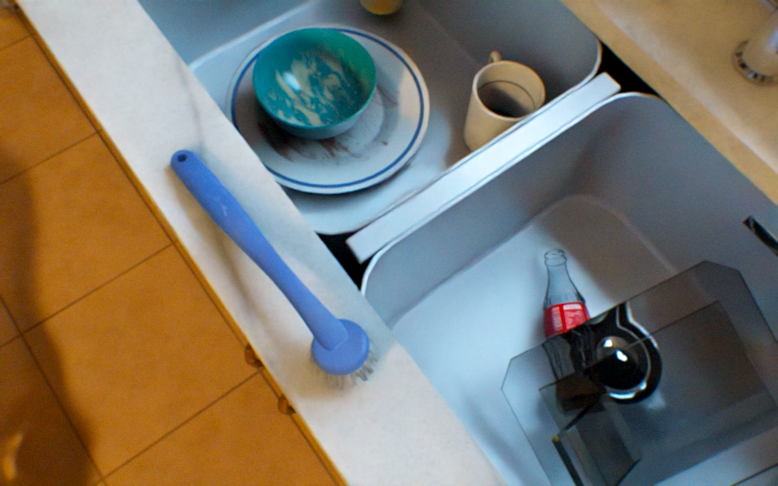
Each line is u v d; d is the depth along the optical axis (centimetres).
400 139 82.7
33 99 165.8
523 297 77.4
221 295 53.8
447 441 50.1
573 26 72.7
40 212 153.7
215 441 135.4
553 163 71.0
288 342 52.5
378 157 81.6
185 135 59.6
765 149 62.0
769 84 64.6
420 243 63.8
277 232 56.2
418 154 84.4
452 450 49.8
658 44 66.4
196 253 55.1
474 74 89.9
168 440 135.1
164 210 56.5
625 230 81.5
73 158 159.7
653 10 68.1
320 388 51.2
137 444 134.5
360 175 80.4
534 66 81.3
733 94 64.4
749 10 68.8
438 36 92.2
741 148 62.8
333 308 53.8
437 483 48.8
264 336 52.6
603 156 76.3
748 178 64.1
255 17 89.3
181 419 136.8
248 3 86.7
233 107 83.3
